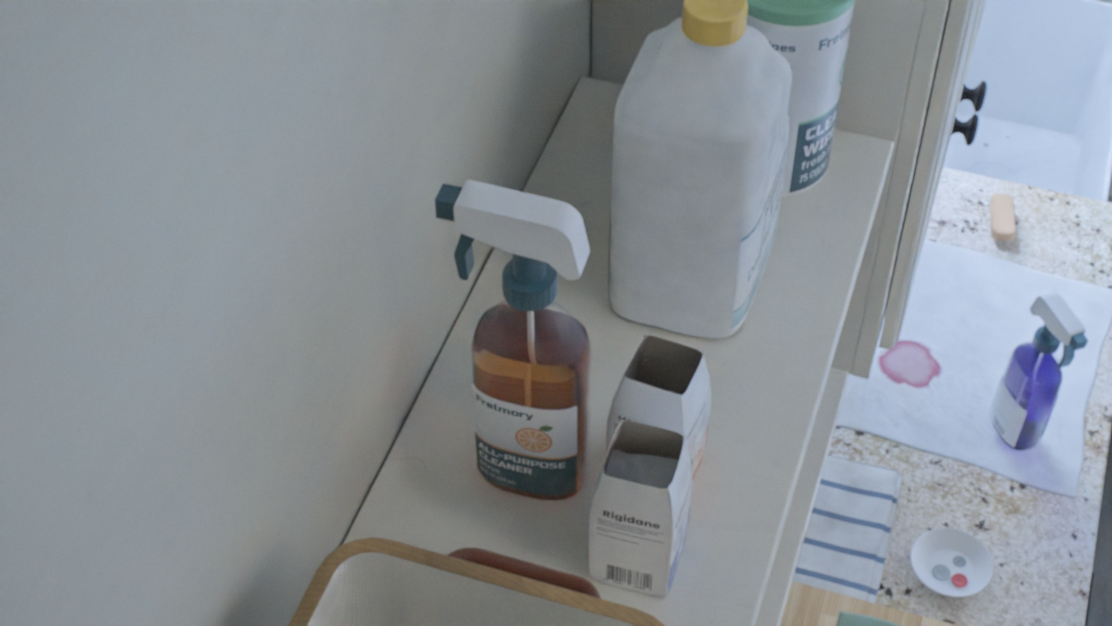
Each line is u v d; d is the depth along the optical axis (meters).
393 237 1.153
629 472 1.143
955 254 2.582
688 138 1.184
